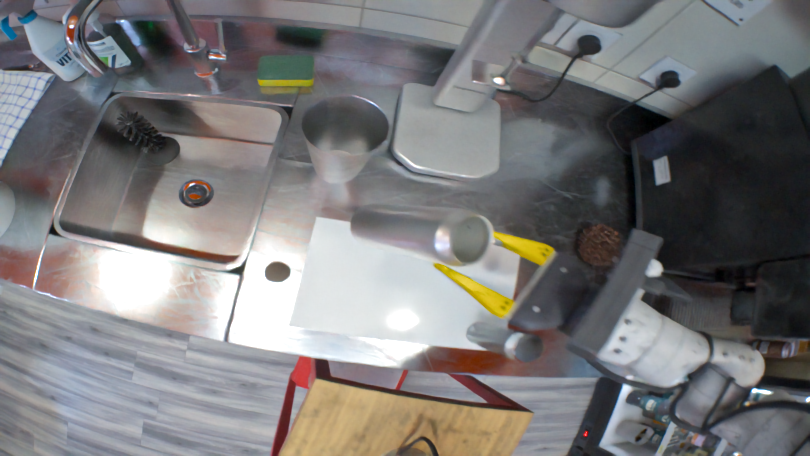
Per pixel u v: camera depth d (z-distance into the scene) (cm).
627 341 22.0
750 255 27.0
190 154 78.2
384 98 60.5
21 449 118.2
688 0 24.6
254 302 52.5
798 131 18.5
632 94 51.3
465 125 56.0
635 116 55.2
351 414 49.3
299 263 53.8
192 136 79.2
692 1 24.3
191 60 56.4
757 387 44.6
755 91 25.3
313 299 52.4
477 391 66.5
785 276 20.1
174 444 123.6
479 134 55.6
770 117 23.3
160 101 62.4
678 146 43.9
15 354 131.7
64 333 135.1
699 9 24.8
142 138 68.3
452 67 45.7
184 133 79.0
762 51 23.3
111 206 72.3
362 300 52.3
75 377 130.2
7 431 120.5
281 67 58.6
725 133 32.9
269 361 133.5
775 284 21.5
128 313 51.9
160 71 62.5
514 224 55.0
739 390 14.2
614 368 48.4
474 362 49.8
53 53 52.8
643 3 15.1
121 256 54.1
